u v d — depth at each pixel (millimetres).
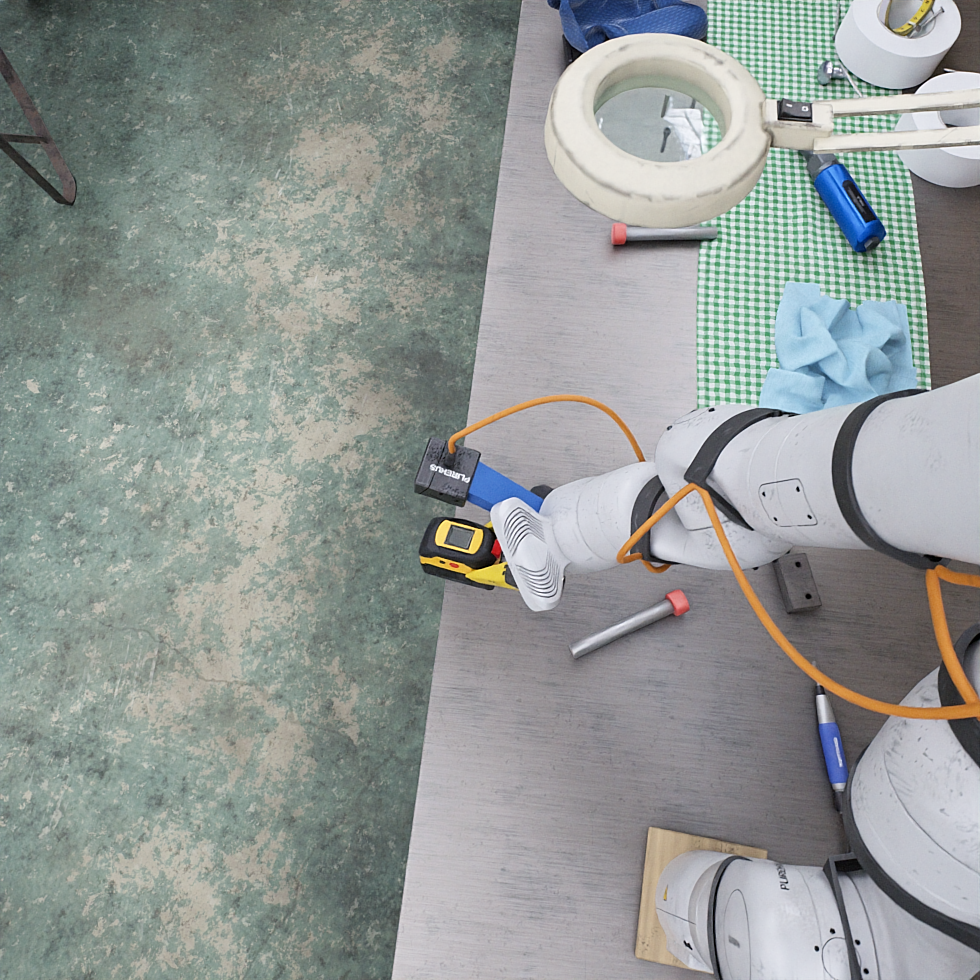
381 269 2088
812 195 1101
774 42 1206
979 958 384
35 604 1758
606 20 1207
